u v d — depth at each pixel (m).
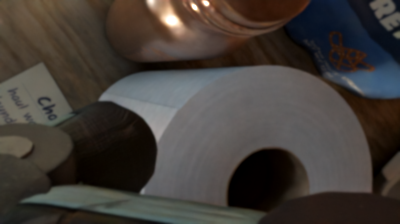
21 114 0.393
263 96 0.214
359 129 0.235
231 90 0.208
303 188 0.231
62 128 0.090
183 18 0.225
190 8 0.211
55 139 0.085
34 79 0.394
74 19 0.403
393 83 0.411
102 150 0.090
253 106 0.212
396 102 0.529
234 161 0.211
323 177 0.229
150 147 0.100
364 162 0.238
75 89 0.408
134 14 0.263
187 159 0.203
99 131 0.092
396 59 0.389
